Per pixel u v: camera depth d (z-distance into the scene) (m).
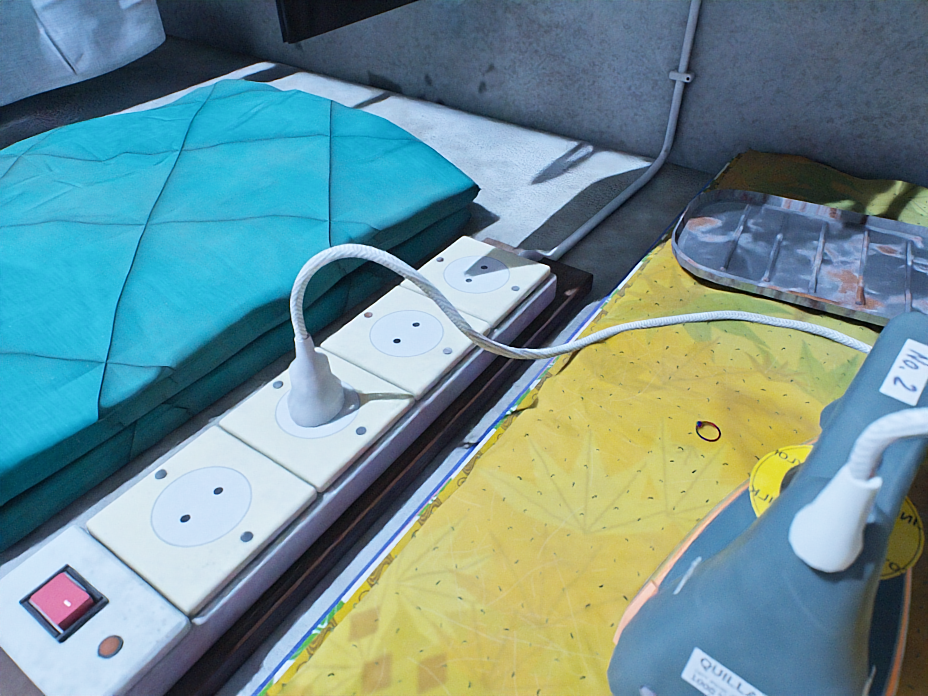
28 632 0.294
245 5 1.021
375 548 0.384
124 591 0.309
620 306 0.467
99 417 0.402
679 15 0.675
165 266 0.478
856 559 0.190
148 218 0.518
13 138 0.830
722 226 0.530
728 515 0.284
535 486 0.349
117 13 0.843
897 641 0.243
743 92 0.680
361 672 0.277
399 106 0.903
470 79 0.860
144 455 0.438
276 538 0.340
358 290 0.550
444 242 0.629
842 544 0.182
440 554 0.320
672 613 0.240
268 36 1.029
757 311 0.458
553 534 0.326
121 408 0.414
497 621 0.292
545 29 0.765
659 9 0.683
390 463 0.403
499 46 0.810
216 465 0.365
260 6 1.004
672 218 0.670
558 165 0.763
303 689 0.272
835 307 0.442
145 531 0.334
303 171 0.579
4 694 0.307
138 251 0.488
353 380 0.416
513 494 0.344
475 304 0.476
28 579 0.314
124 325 0.440
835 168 0.669
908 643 0.283
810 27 0.616
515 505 0.340
